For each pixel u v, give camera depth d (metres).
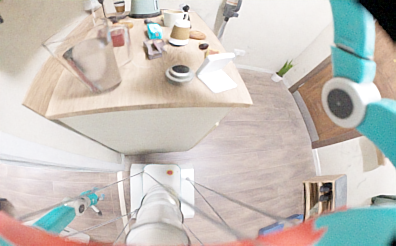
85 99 0.314
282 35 0.890
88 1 0.266
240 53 1.262
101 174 1.080
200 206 1.059
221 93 0.345
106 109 0.320
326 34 0.565
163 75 0.350
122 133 0.546
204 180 1.127
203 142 1.224
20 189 0.925
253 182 1.145
